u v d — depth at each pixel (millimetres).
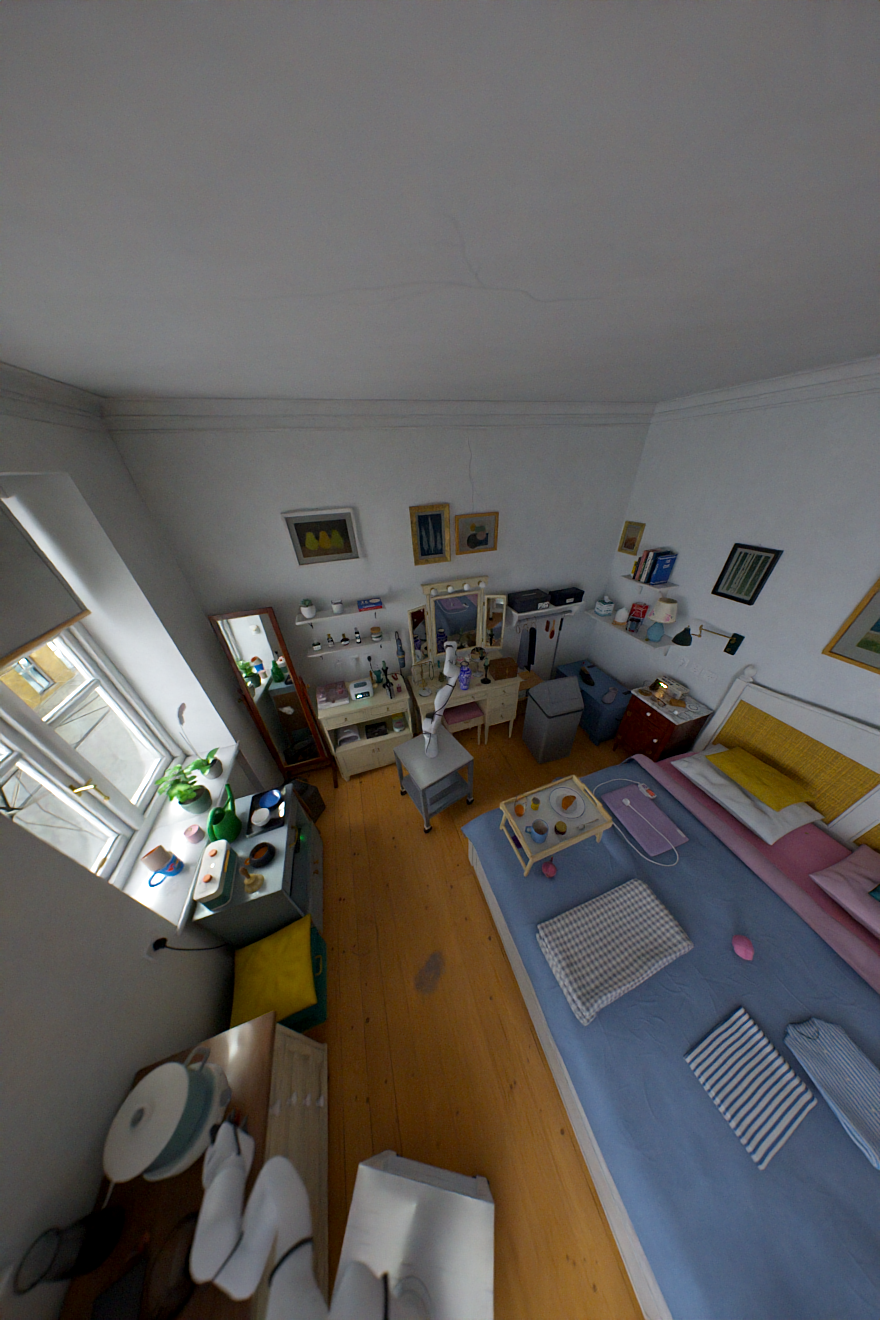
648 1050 1132
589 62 308
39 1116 742
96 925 966
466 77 316
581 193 459
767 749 2043
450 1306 756
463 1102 1380
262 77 308
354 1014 1617
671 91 336
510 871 1649
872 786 1630
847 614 1627
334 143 373
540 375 1405
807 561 1727
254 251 546
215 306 714
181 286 634
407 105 338
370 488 2012
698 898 1506
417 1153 1282
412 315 800
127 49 284
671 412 2208
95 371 1090
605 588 3124
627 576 2657
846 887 1485
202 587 2004
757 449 1826
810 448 1629
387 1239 824
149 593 1572
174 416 1563
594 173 428
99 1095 874
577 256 600
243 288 651
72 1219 760
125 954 1038
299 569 2131
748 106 354
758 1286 798
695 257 620
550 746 2783
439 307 766
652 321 903
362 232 514
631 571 2805
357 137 367
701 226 537
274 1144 930
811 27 291
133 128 347
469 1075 1441
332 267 598
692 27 287
